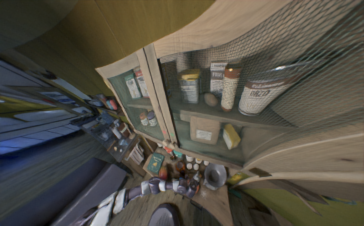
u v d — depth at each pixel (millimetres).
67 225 991
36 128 3239
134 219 1228
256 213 988
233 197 1150
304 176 413
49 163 2673
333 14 243
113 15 511
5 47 1922
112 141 1409
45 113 3947
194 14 329
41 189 2126
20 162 2991
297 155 214
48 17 818
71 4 634
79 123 2206
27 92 2400
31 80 2786
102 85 1279
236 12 124
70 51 1044
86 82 1541
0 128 3540
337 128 178
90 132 1842
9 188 2390
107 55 764
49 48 1244
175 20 363
